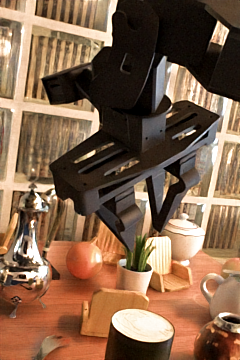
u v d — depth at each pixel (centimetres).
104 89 27.8
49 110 102.0
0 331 63.3
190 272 94.0
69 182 29.0
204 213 126.9
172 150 31.7
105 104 28.5
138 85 26.8
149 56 25.3
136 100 27.5
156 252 94.0
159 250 94.8
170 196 37.3
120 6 24.2
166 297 85.0
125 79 26.8
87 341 64.5
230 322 62.5
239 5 23.7
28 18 95.5
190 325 74.9
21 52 96.6
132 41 25.1
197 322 76.5
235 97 23.5
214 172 124.9
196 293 89.5
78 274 84.3
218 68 22.6
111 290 63.0
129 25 24.8
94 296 62.9
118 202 31.4
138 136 30.6
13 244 69.1
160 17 24.2
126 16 24.4
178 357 64.1
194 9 23.3
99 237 105.3
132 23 24.7
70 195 29.6
